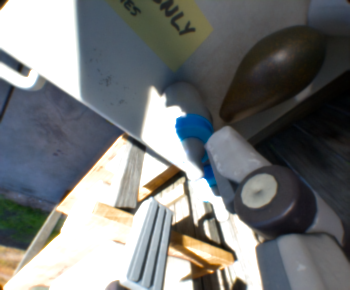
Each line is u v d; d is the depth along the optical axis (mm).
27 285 560
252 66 143
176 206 1094
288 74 128
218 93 204
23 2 140
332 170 574
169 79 190
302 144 702
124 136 949
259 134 861
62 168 1357
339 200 518
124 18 152
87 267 391
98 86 189
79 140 1198
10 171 1337
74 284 394
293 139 745
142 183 1133
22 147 1201
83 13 148
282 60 127
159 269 54
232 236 704
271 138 829
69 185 1491
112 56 171
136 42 165
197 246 483
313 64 124
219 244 626
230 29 163
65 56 168
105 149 1266
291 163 691
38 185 1462
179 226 970
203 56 177
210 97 207
